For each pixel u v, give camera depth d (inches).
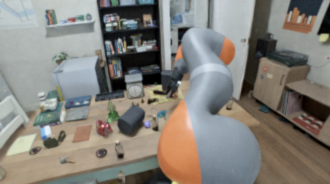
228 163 11.57
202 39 22.25
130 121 35.76
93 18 88.62
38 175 27.50
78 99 51.57
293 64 73.62
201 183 12.23
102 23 88.10
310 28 75.63
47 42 85.91
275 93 82.12
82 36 90.84
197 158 12.03
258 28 107.63
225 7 98.50
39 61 88.60
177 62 39.95
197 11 161.31
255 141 13.07
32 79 91.35
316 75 76.76
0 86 79.53
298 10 79.39
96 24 90.53
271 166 58.96
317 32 70.47
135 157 31.65
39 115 41.49
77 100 51.40
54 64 92.11
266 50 90.23
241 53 91.80
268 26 99.42
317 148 64.81
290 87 73.75
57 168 28.91
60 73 62.51
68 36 88.32
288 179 53.65
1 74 84.88
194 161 12.05
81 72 64.90
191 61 21.39
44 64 90.20
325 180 52.64
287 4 84.34
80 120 42.32
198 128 13.21
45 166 29.24
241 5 84.60
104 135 36.39
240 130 12.99
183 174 12.34
